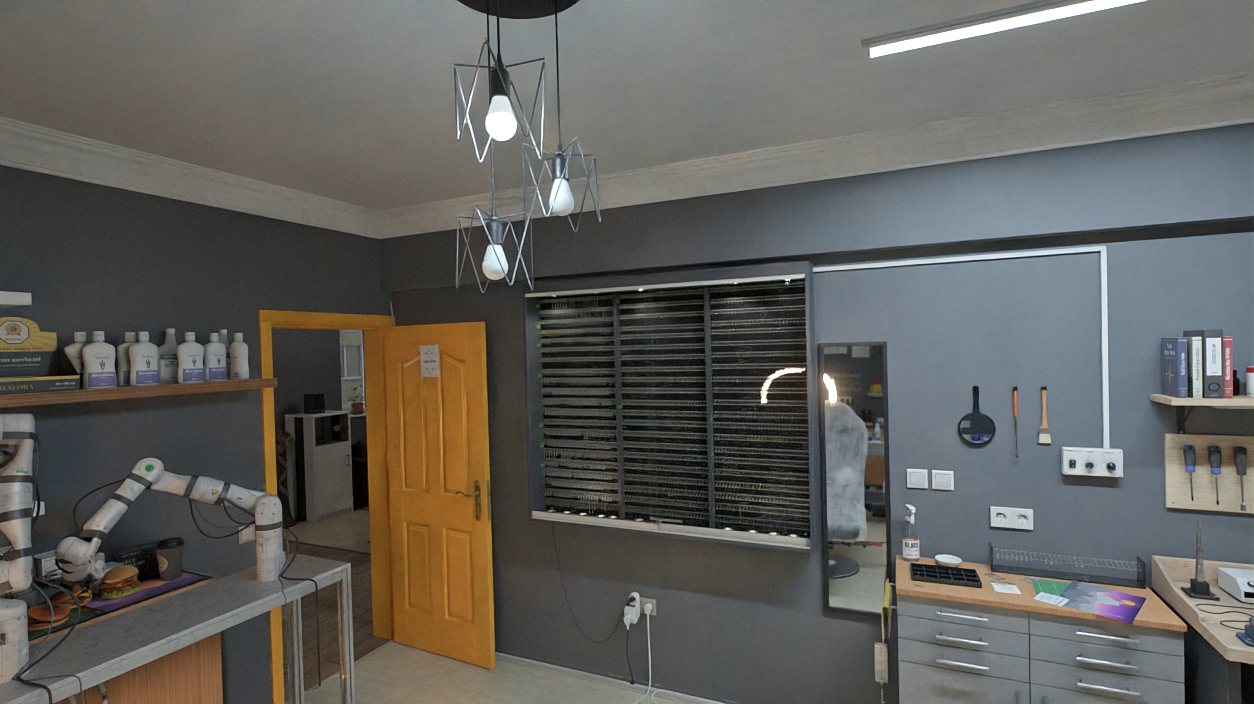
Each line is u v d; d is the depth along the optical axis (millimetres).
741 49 1767
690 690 3114
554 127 2350
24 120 2145
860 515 2739
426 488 3691
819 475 2821
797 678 2886
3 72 1788
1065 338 2414
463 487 3544
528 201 3283
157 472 2185
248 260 3032
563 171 1359
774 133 2482
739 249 2856
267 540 2372
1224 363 2083
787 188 2757
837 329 2772
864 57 1776
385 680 3405
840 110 2254
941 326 2596
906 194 2554
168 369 2613
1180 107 2140
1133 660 2022
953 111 2294
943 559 2569
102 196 2477
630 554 3237
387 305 3856
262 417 3079
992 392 2523
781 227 2773
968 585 2298
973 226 2455
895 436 2682
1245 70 2000
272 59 1752
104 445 2468
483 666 3505
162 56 1718
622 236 3107
